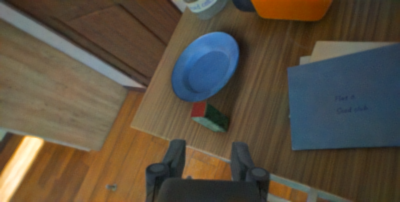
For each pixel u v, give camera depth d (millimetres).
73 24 1019
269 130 272
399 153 197
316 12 278
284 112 271
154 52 1001
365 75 234
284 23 328
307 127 244
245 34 363
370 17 262
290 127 259
